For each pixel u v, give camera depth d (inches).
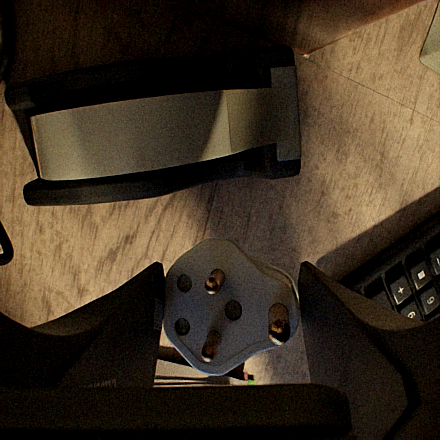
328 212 13.14
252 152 10.51
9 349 2.10
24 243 11.94
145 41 11.16
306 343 5.83
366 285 13.16
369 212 13.35
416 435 2.66
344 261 13.62
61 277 12.35
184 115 7.09
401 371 2.83
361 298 4.36
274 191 12.72
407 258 13.24
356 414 3.76
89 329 3.28
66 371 2.74
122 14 10.90
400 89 12.54
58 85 8.64
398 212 13.50
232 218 12.72
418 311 13.48
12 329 2.13
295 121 9.28
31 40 10.69
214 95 7.41
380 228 13.54
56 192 9.45
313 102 12.25
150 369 5.29
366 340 3.43
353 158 12.84
